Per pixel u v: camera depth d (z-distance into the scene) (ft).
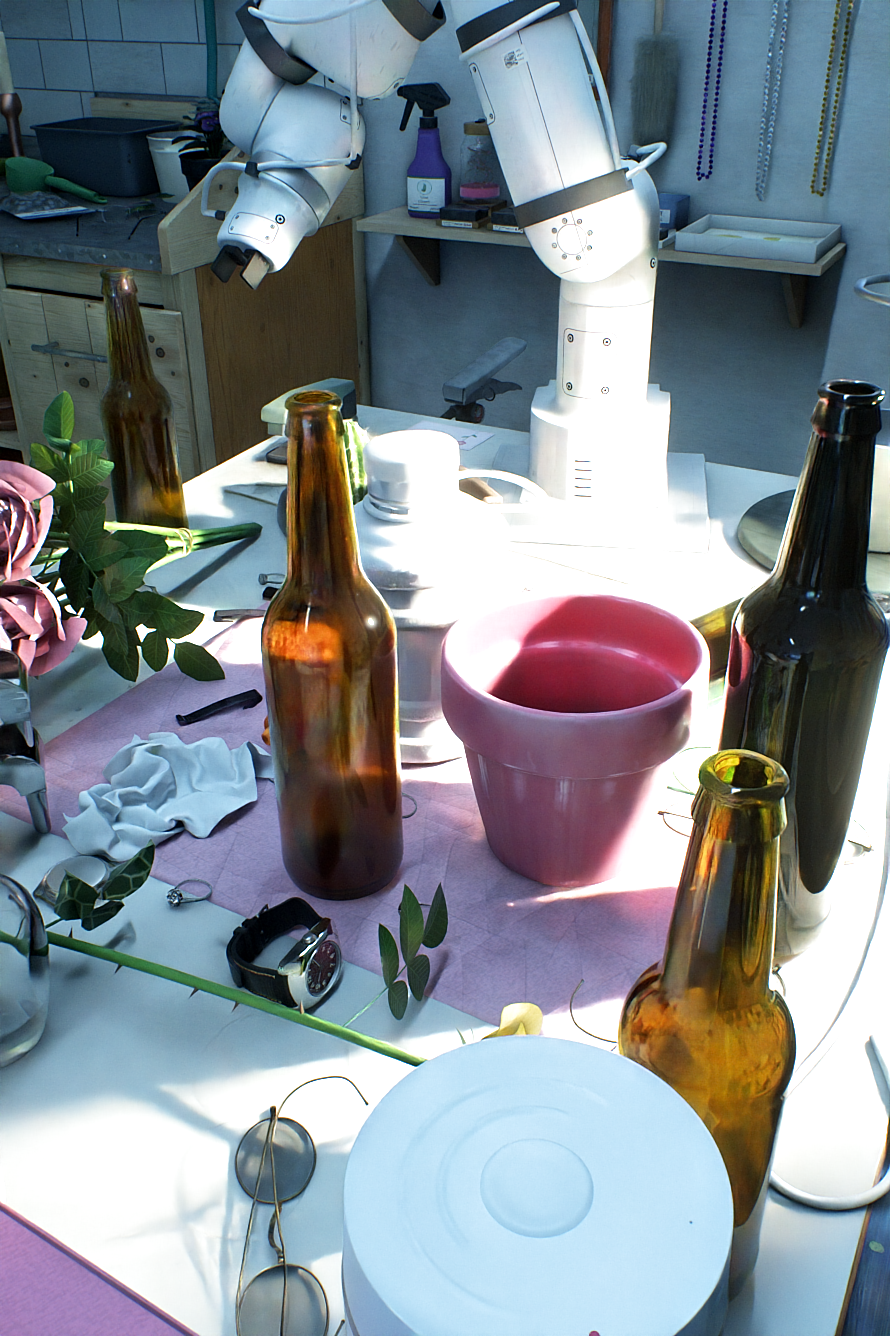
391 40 3.159
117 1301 1.194
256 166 3.291
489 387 6.453
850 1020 1.895
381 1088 1.786
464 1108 1.163
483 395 6.489
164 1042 1.864
